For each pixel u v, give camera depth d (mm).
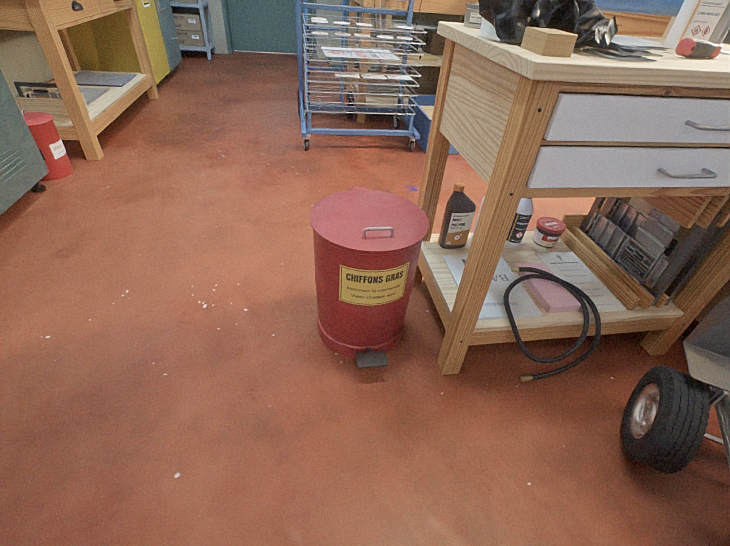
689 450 851
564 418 1090
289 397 1078
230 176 2125
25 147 1695
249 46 4880
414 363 1204
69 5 1945
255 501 866
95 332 1207
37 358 1118
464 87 954
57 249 1516
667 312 1177
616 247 1302
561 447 1021
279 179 2141
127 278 1414
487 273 932
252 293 1400
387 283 1015
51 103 2048
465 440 1016
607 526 880
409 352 1237
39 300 1296
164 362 1139
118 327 1230
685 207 989
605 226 1349
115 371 1103
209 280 1438
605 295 1205
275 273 1498
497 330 1086
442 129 1109
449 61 1021
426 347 1259
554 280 1195
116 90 2609
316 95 3552
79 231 1620
